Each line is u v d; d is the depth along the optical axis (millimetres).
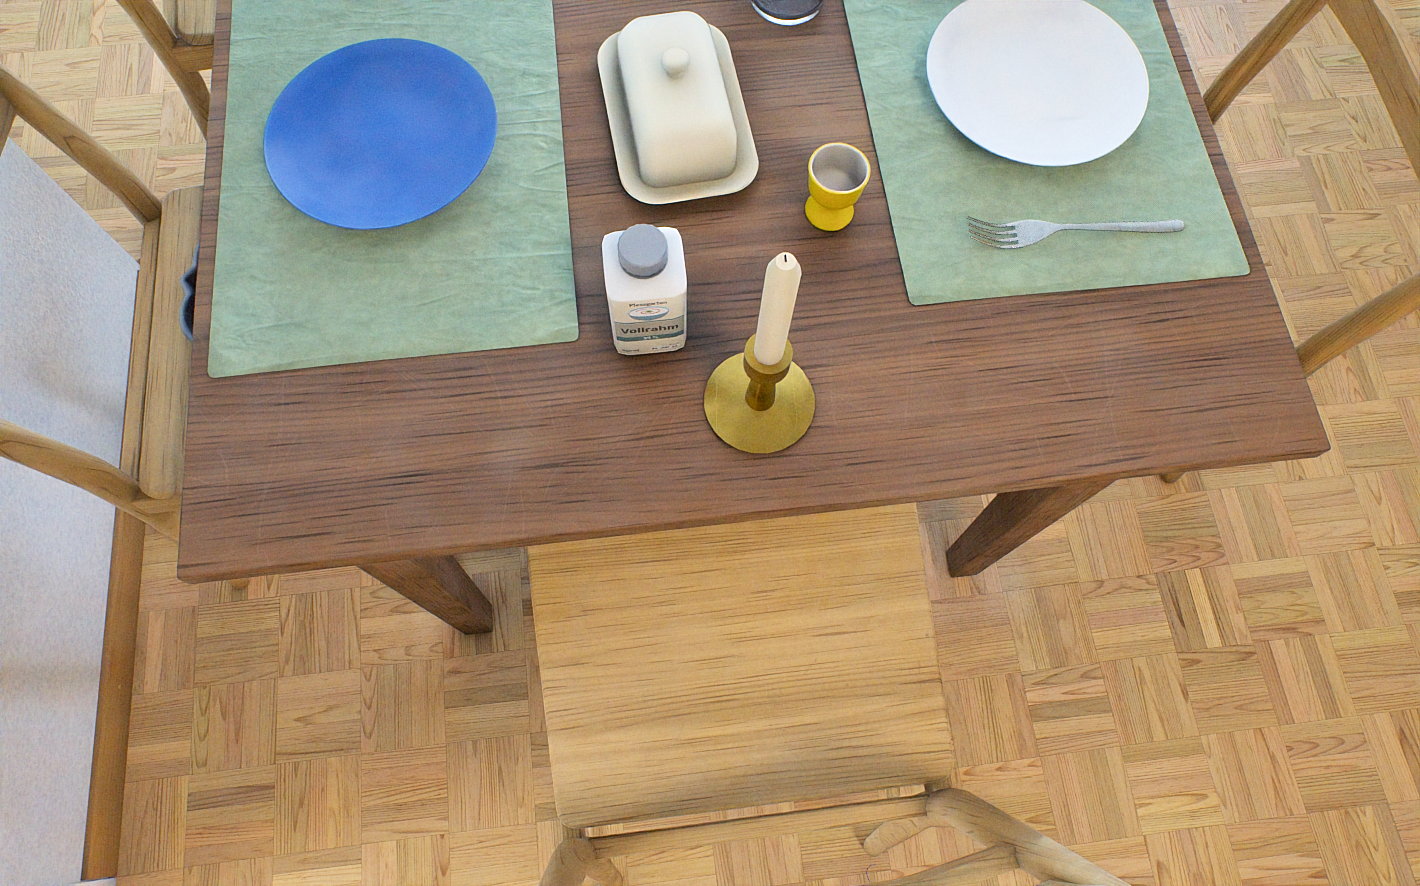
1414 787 1411
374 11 914
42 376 1304
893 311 817
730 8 926
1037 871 687
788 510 758
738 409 773
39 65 1805
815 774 964
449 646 1452
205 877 1338
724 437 771
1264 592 1505
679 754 968
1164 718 1437
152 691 1421
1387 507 1557
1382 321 1017
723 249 835
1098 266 833
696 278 824
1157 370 804
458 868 1348
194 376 785
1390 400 1622
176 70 1312
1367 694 1455
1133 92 879
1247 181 1768
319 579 1483
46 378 1312
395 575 1043
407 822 1367
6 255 1255
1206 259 838
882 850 1289
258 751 1396
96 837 1299
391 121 863
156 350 1108
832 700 989
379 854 1352
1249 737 1430
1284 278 1699
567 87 891
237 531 742
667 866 1355
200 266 820
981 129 867
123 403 1502
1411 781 1414
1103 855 1370
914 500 774
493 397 783
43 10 1849
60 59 1810
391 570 1020
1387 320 1013
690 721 980
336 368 790
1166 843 1378
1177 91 900
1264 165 1781
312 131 856
